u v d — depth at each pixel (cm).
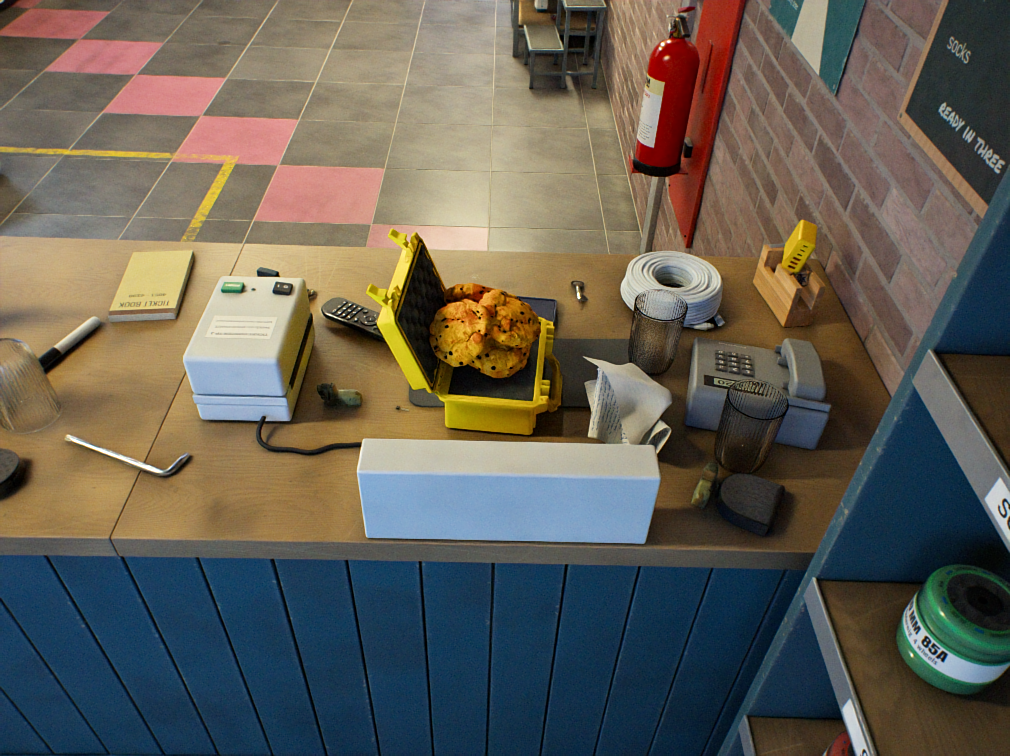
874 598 84.2
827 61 150.9
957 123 105.4
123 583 113.7
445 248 325.0
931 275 114.4
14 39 478.4
